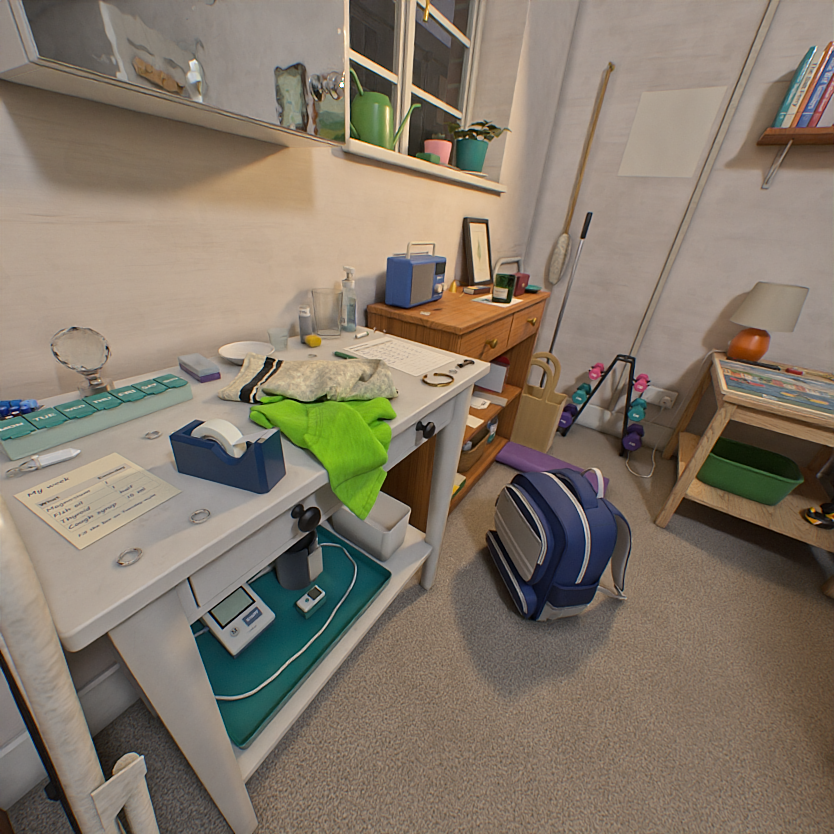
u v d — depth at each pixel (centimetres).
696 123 148.7
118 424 47.8
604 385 206.0
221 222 65.8
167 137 55.3
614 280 184.7
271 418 48.3
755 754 84.1
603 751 82.4
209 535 33.3
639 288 180.1
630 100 157.1
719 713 90.9
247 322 76.7
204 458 38.2
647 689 94.4
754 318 144.1
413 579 117.4
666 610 114.9
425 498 120.5
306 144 66.0
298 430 46.3
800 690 97.2
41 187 46.5
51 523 32.9
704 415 184.5
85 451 42.4
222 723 47.4
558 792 75.8
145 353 62.7
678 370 183.6
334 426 46.4
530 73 139.7
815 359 154.7
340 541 100.4
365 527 95.0
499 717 86.5
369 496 52.3
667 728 87.2
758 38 131.4
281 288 80.7
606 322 193.7
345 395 55.8
